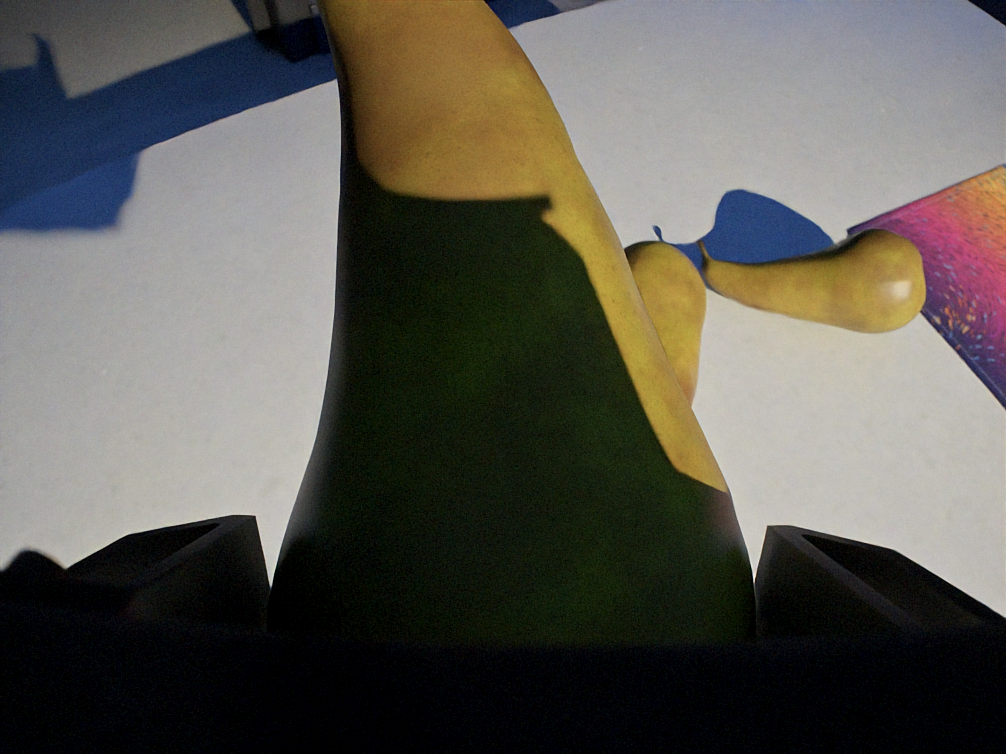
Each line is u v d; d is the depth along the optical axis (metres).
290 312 0.485
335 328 0.094
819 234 0.496
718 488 0.086
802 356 0.439
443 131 0.088
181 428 0.438
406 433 0.078
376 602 0.072
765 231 0.500
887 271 0.399
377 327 0.085
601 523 0.073
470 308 0.081
